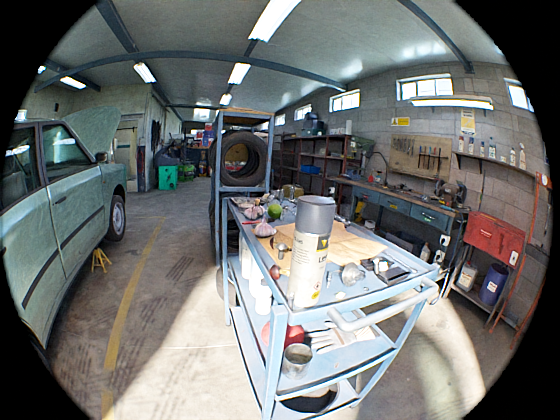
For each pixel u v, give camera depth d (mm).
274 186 6869
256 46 2733
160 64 3325
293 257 372
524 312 624
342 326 316
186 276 1888
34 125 481
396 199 2113
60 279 818
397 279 453
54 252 775
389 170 2855
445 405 476
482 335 927
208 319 1394
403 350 1104
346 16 1557
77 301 1121
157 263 2023
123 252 2101
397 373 918
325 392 765
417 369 901
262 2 1521
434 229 2236
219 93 5825
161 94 5450
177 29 2027
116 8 882
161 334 1154
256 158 2315
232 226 2968
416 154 2430
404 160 2648
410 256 585
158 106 5900
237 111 1743
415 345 1123
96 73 2849
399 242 2157
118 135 7919
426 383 753
